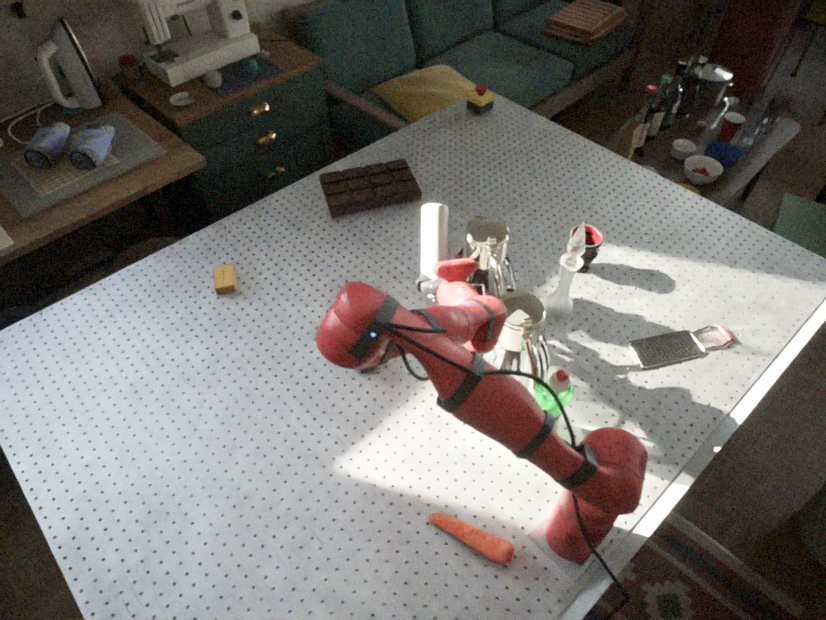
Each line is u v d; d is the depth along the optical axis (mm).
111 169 1700
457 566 1023
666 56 3775
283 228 1621
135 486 1125
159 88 2034
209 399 1254
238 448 1177
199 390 1269
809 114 3301
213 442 1186
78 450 1176
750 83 3114
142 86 2039
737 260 1525
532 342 1086
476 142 1895
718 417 1216
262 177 2296
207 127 1988
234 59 2140
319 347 782
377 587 1001
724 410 1227
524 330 1086
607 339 1355
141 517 1084
